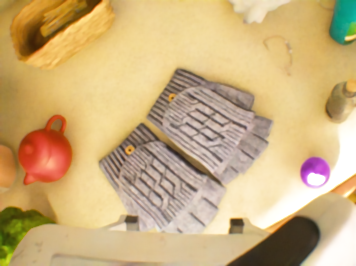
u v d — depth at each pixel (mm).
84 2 555
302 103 459
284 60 482
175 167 456
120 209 481
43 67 565
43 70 590
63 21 542
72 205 502
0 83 615
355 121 432
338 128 436
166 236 191
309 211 85
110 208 485
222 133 454
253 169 451
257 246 88
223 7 533
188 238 190
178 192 446
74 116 544
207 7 540
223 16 528
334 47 468
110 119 525
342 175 418
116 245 177
